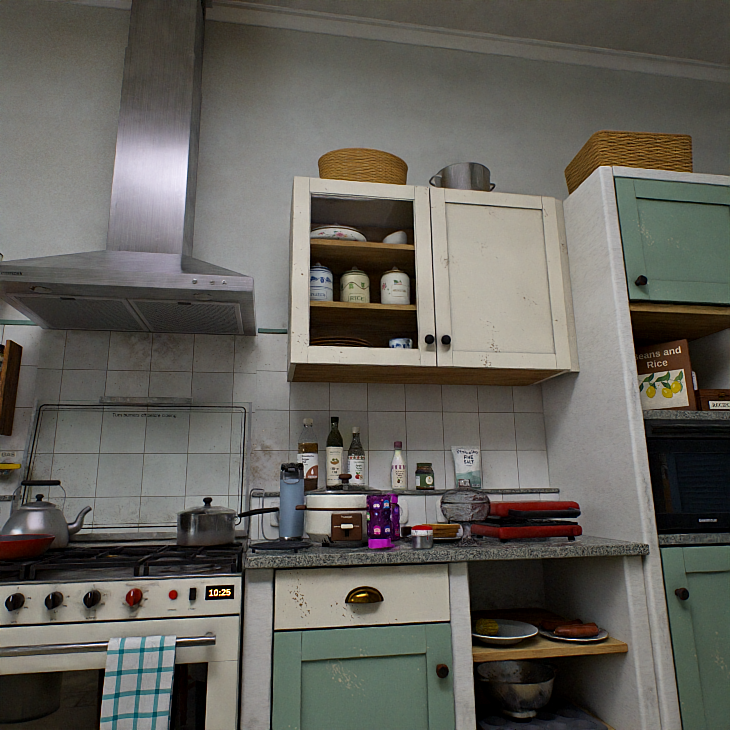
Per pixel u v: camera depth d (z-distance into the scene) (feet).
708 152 9.014
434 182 8.046
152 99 6.735
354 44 8.346
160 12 7.036
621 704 5.402
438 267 6.546
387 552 4.944
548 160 8.461
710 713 5.195
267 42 8.103
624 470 5.766
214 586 4.596
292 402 6.974
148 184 6.488
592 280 6.432
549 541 5.722
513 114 8.543
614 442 5.945
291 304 6.223
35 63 7.437
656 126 8.956
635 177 6.391
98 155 7.298
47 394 6.519
